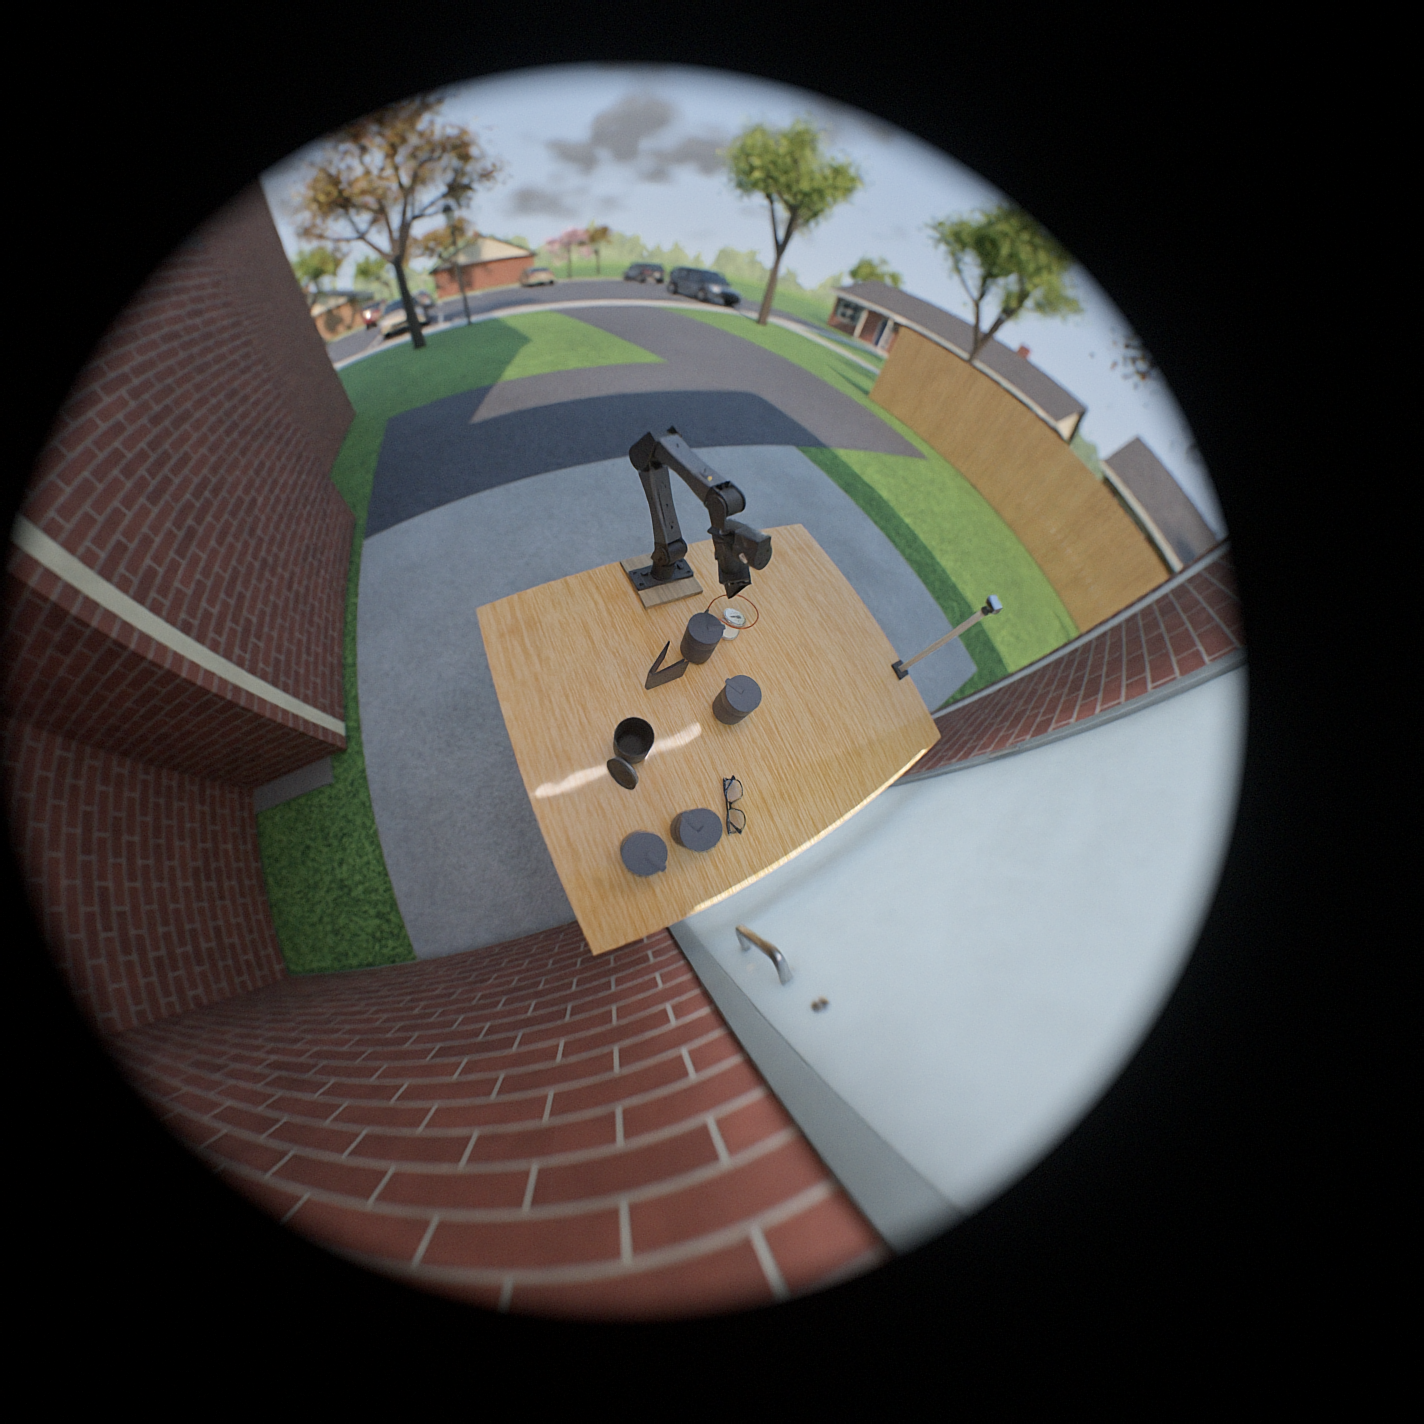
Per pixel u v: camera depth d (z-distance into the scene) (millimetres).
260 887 1117
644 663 877
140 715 503
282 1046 331
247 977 726
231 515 817
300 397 1859
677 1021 393
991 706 938
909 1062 135
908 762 793
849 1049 195
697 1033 345
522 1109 244
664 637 908
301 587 1384
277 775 1375
